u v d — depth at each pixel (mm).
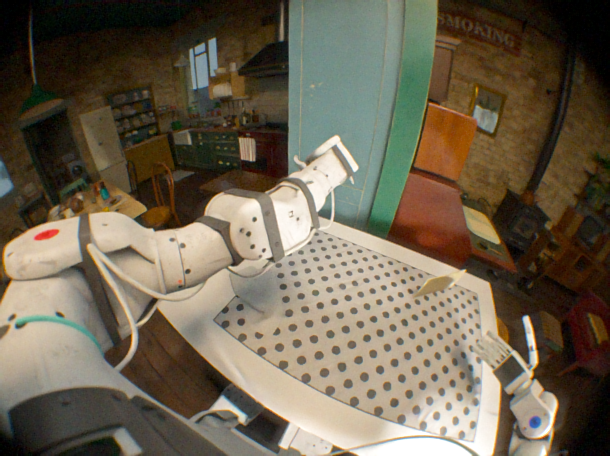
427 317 524
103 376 65
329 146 387
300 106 846
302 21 555
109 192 1316
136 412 58
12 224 1175
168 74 2956
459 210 705
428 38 375
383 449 254
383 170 807
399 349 455
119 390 63
